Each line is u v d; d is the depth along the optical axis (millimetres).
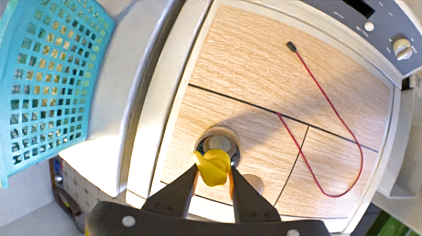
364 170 260
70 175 1326
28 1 54
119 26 294
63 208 1237
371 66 256
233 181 116
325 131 268
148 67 325
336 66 264
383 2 126
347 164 264
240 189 103
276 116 274
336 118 266
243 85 277
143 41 290
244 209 80
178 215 70
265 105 275
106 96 297
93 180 305
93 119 300
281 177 275
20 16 51
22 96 103
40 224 709
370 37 223
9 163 72
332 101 266
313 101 269
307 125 270
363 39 244
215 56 279
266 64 274
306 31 268
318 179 269
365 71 257
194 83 282
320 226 54
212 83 280
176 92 298
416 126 436
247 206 82
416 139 416
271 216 72
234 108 279
